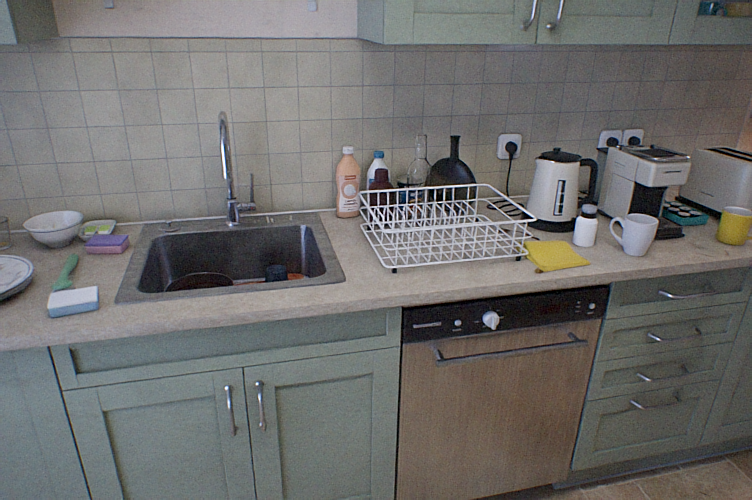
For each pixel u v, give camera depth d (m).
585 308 1.499
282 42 1.561
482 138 1.835
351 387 1.420
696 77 1.942
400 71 1.677
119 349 1.216
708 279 1.578
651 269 1.444
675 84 1.933
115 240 1.469
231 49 1.536
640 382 1.680
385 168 1.647
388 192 1.618
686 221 1.712
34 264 1.399
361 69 1.646
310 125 1.677
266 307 1.221
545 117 1.861
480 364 1.494
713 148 1.841
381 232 1.635
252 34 1.543
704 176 1.804
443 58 1.693
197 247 1.628
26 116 1.480
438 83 1.721
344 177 1.681
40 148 1.520
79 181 1.580
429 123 1.768
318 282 1.326
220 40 1.520
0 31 1.123
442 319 1.395
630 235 1.484
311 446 1.469
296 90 1.625
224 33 1.524
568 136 1.913
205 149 1.630
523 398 1.589
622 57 1.840
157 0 1.453
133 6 1.445
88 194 1.601
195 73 1.539
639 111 1.942
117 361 1.227
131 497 1.391
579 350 1.565
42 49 1.426
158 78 1.521
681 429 1.836
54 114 1.494
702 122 2.027
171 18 1.478
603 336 1.557
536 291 1.443
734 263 1.510
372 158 1.769
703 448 2.008
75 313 1.179
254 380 1.328
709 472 1.972
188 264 1.639
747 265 1.526
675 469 1.983
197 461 1.396
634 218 1.529
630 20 1.450
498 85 1.773
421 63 1.683
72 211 1.551
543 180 1.638
